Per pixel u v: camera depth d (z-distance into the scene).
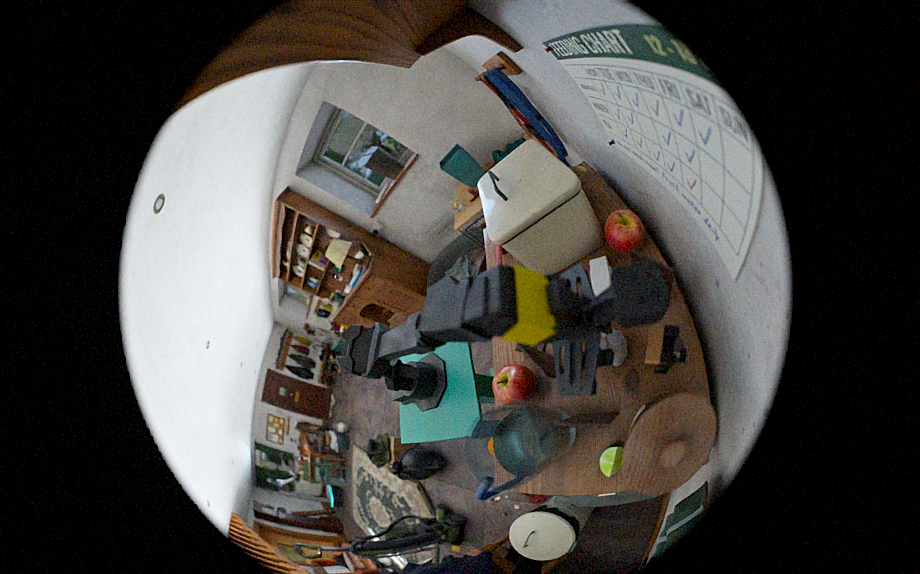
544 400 0.327
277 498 1.834
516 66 0.286
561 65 0.149
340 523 1.926
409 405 0.724
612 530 0.276
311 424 3.981
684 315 0.185
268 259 2.305
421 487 1.296
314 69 0.620
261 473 2.099
